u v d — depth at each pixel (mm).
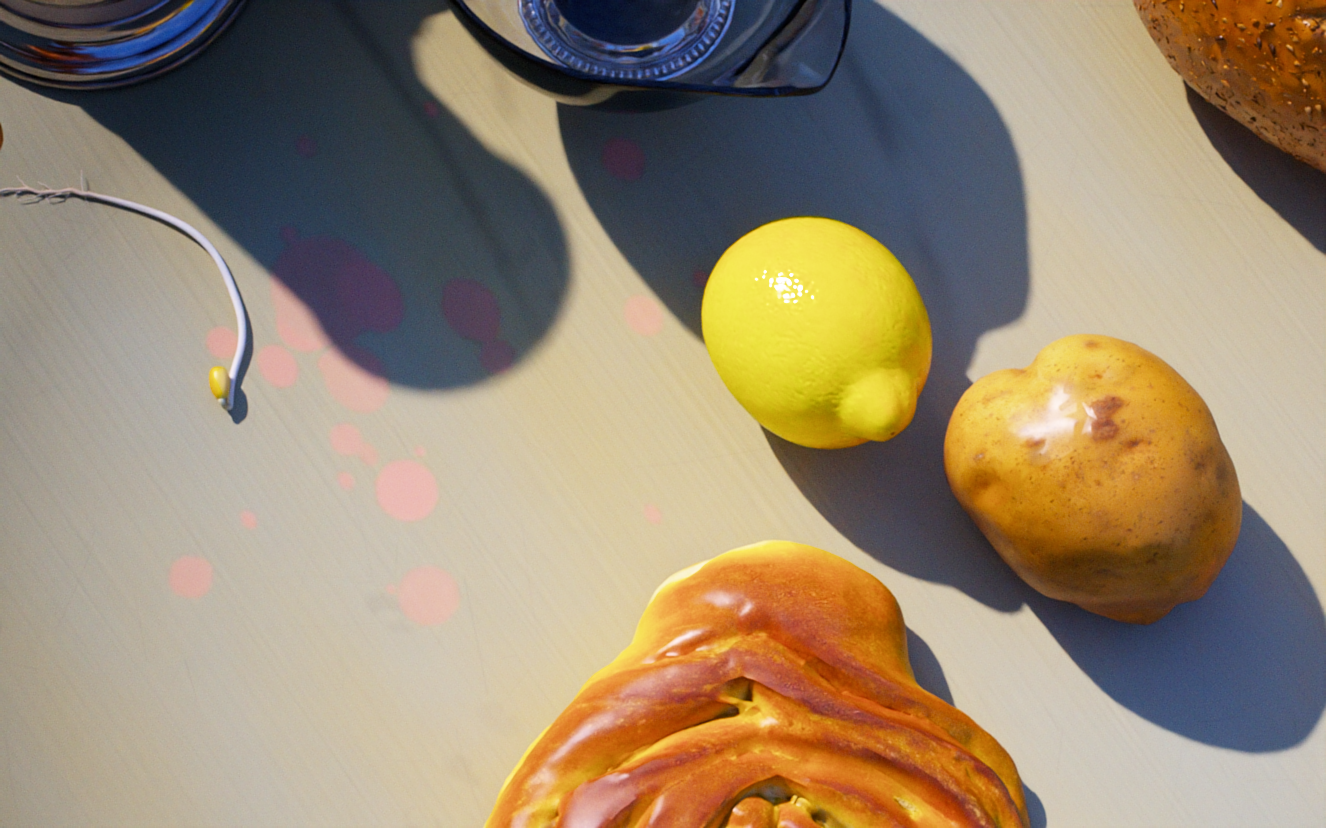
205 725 1007
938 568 1034
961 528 1038
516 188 1054
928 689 1025
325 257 1044
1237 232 1067
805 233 999
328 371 1035
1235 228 1068
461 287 1045
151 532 1019
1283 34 1003
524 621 1021
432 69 1061
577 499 1031
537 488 1031
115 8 1027
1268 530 1045
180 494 1023
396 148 1054
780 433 1009
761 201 1058
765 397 997
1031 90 1074
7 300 1033
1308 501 1048
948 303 1055
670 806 959
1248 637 1036
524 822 965
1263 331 1060
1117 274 1061
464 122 1057
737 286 997
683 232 1054
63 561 1015
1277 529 1045
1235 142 1075
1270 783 1026
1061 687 1028
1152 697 1030
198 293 1038
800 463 1039
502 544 1026
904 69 1072
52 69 1041
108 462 1023
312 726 1009
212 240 1042
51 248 1038
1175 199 1068
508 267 1047
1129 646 1033
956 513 1039
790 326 986
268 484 1025
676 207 1056
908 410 992
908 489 1040
